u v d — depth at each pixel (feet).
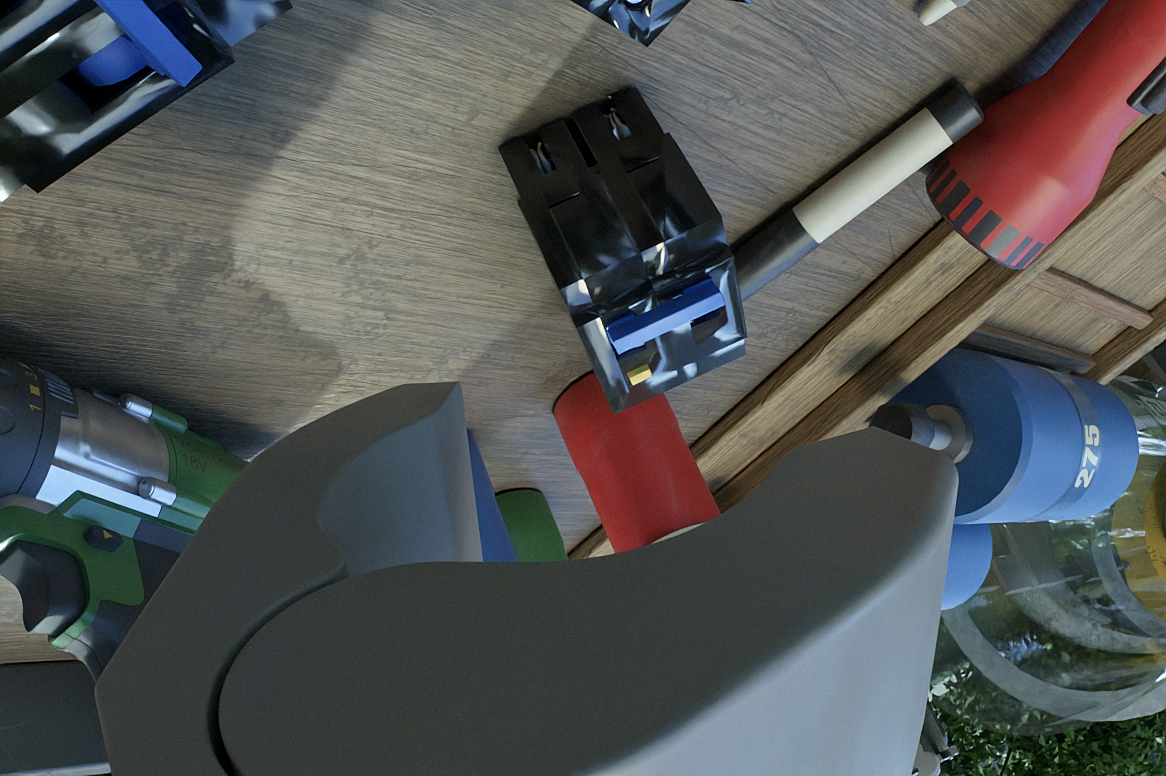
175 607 0.400
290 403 1.300
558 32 0.962
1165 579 5.204
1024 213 1.246
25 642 1.561
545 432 1.616
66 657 1.656
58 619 0.916
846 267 1.534
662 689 0.343
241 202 0.990
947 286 1.624
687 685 0.344
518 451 1.635
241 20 0.596
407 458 0.565
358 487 0.520
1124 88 1.157
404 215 1.095
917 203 1.456
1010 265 1.301
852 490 0.474
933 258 1.529
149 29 0.528
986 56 1.225
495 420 1.528
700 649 0.361
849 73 1.163
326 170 0.999
